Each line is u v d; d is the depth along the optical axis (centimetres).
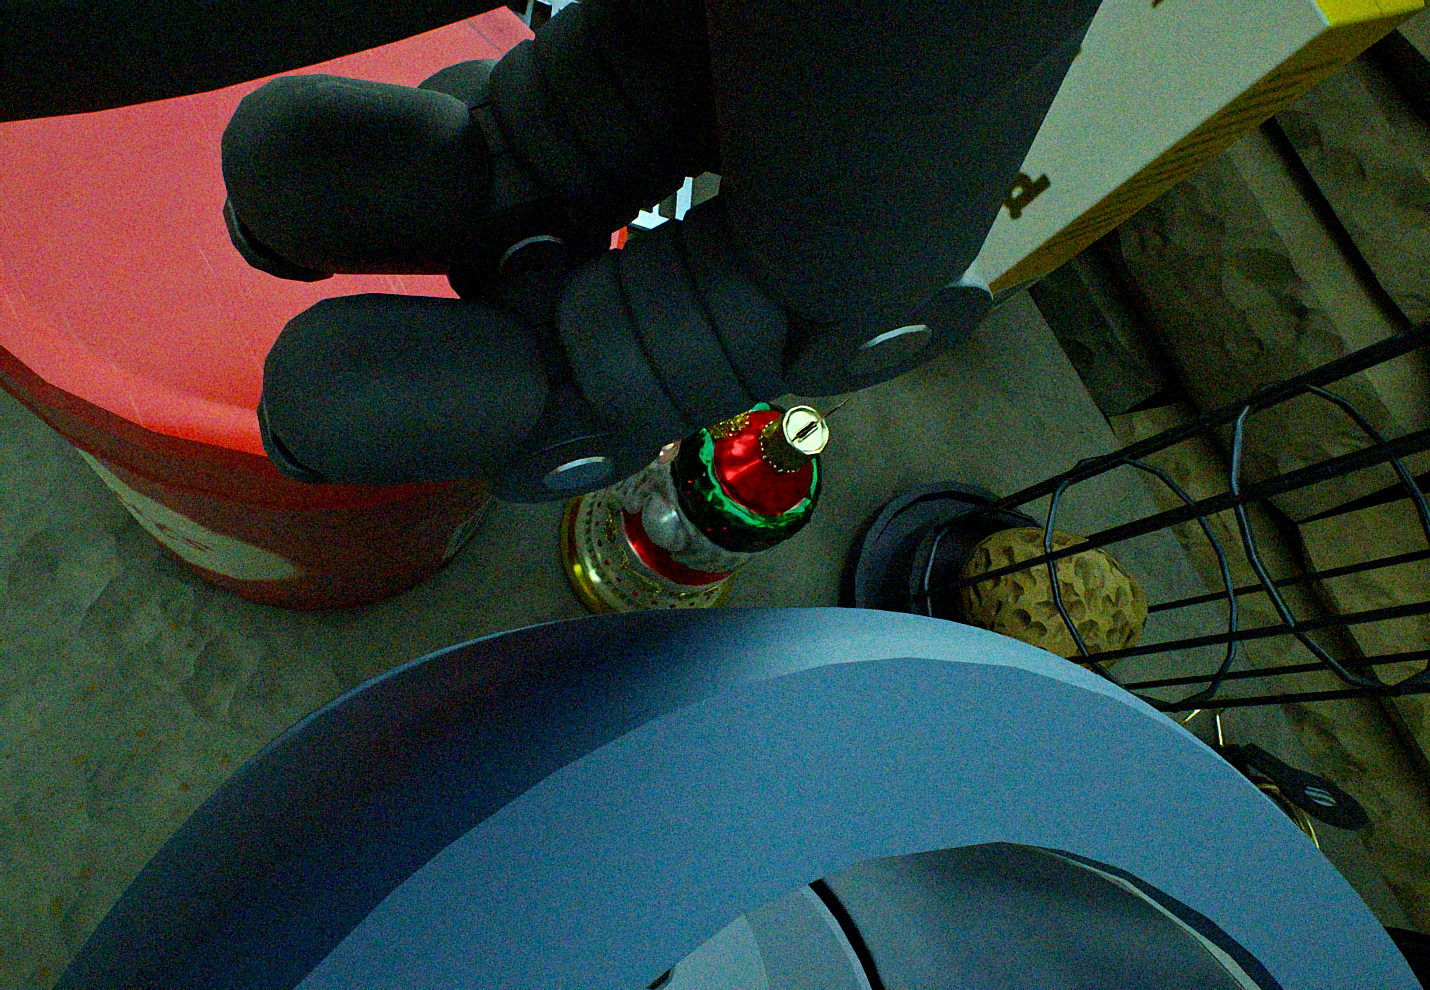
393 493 12.7
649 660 5.3
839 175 5.0
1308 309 32.4
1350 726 38.2
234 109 12.1
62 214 10.7
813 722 5.2
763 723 5.1
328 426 7.0
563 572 24.8
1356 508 36.3
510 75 8.2
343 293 11.9
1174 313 36.7
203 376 10.8
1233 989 6.6
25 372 9.9
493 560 24.0
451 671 7.4
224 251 11.4
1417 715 35.3
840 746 5.2
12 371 10.0
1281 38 18.9
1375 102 29.2
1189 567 36.4
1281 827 6.6
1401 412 31.4
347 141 7.4
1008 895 8.1
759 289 7.4
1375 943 6.6
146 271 10.9
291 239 7.6
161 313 10.8
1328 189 31.0
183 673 20.1
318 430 7.0
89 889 18.1
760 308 7.5
